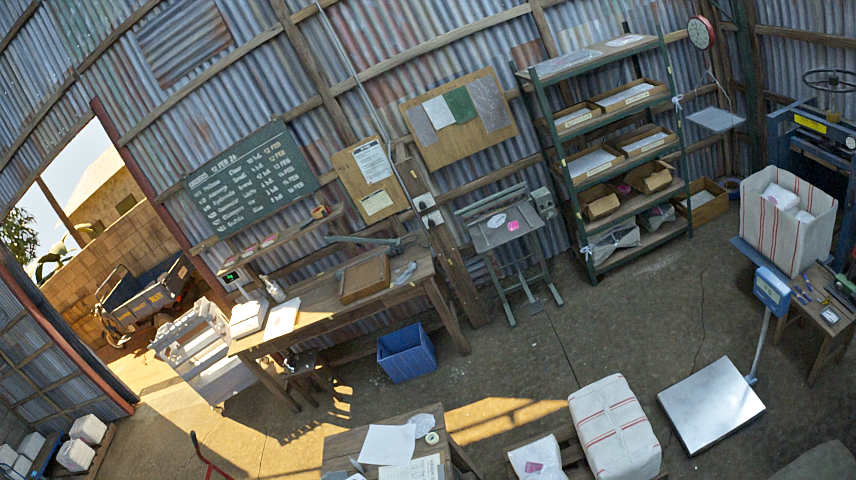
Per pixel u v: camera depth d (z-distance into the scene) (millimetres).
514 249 3494
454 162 3055
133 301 5272
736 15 1983
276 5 2314
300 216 3183
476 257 3472
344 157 2900
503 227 2652
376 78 2703
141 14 2170
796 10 1625
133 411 4370
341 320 2797
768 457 1379
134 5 2167
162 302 5318
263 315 3055
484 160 3067
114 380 4325
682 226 2852
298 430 3095
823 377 1470
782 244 1675
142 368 5359
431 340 3370
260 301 3100
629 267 2998
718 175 3273
